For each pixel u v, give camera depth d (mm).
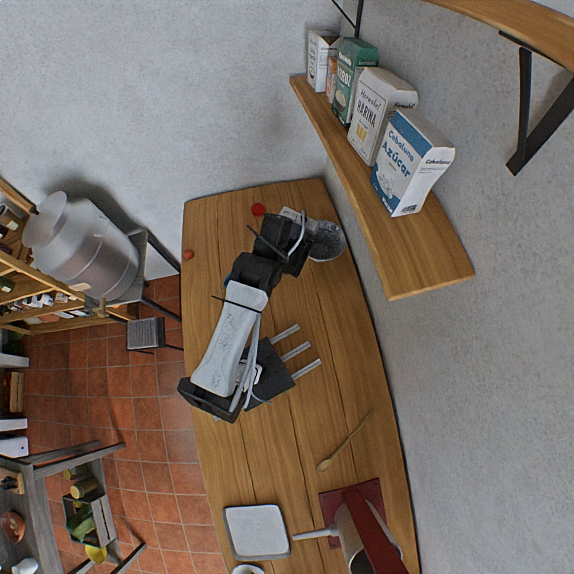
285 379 740
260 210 978
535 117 153
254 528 537
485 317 311
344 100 417
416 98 278
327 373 766
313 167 1077
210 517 1067
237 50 526
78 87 458
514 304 248
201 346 815
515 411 236
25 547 326
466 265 326
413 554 450
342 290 884
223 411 300
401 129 259
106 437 1269
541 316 202
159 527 1003
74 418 1307
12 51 263
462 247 340
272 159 990
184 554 921
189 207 1077
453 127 289
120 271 951
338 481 608
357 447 655
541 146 157
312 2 414
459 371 385
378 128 330
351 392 735
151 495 1110
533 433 195
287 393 745
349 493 561
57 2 229
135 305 1702
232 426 700
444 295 422
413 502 554
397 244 344
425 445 511
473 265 328
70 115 525
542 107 139
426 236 349
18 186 650
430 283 317
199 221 1038
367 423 688
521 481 194
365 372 760
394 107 292
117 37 381
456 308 388
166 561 880
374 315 840
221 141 845
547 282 190
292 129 857
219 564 901
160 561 875
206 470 632
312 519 552
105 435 1275
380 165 338
